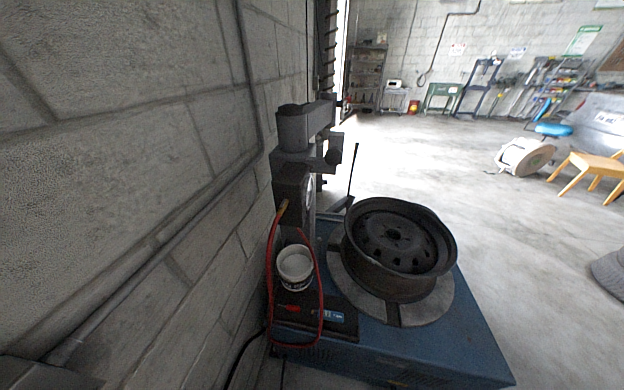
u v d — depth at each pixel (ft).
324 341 2.265
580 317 4.147
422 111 20.261
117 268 0.972
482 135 14.287
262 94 2.316
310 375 3.385
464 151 11.762
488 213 6.977
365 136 14.118
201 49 1.334
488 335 2.240
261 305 3.139
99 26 0.797
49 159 0.702
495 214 6.932
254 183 2.376
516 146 8.828
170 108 1.152
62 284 0.774
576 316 4.163
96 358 0.921
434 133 14.690
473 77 17.735
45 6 0.655
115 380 1.019
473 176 9.214
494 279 4.869
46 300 0.735
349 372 3.027
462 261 5.307
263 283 3.114
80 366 0.863
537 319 4.115
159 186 1.139
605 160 7.310
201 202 1.501
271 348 3.627
